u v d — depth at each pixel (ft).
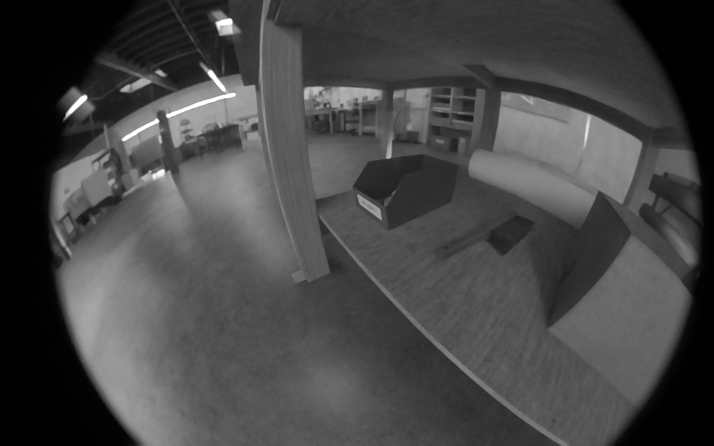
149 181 8.409
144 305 0.915
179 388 0.458
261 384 0.856
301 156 1.208
